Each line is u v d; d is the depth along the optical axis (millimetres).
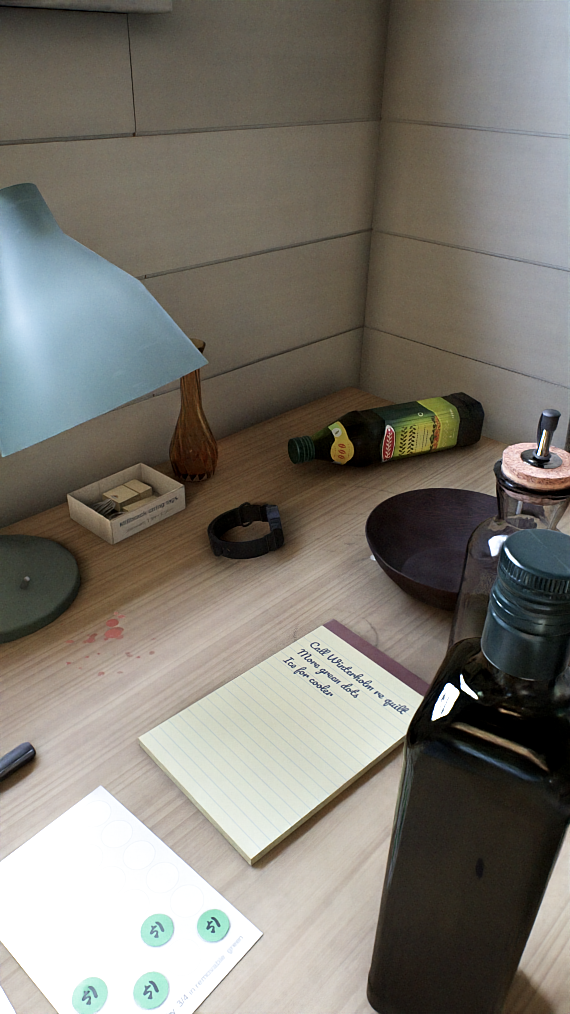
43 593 661
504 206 913
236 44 784
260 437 976
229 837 474
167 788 512
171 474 886
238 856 470
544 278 912
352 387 1129
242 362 974
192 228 834
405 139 973
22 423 434
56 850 470
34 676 599
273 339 1000
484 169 914
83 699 579
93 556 741
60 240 451
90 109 697
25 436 435
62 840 476
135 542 764
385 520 744
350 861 469
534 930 435
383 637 649
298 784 508
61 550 723
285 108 864
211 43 762
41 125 670
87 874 457
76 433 827
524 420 1003
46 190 696
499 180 906
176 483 813
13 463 783
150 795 507
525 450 502
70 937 424
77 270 439
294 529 792
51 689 588
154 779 518
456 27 874
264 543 728
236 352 959
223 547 735
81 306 428
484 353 1008
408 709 568
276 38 817
